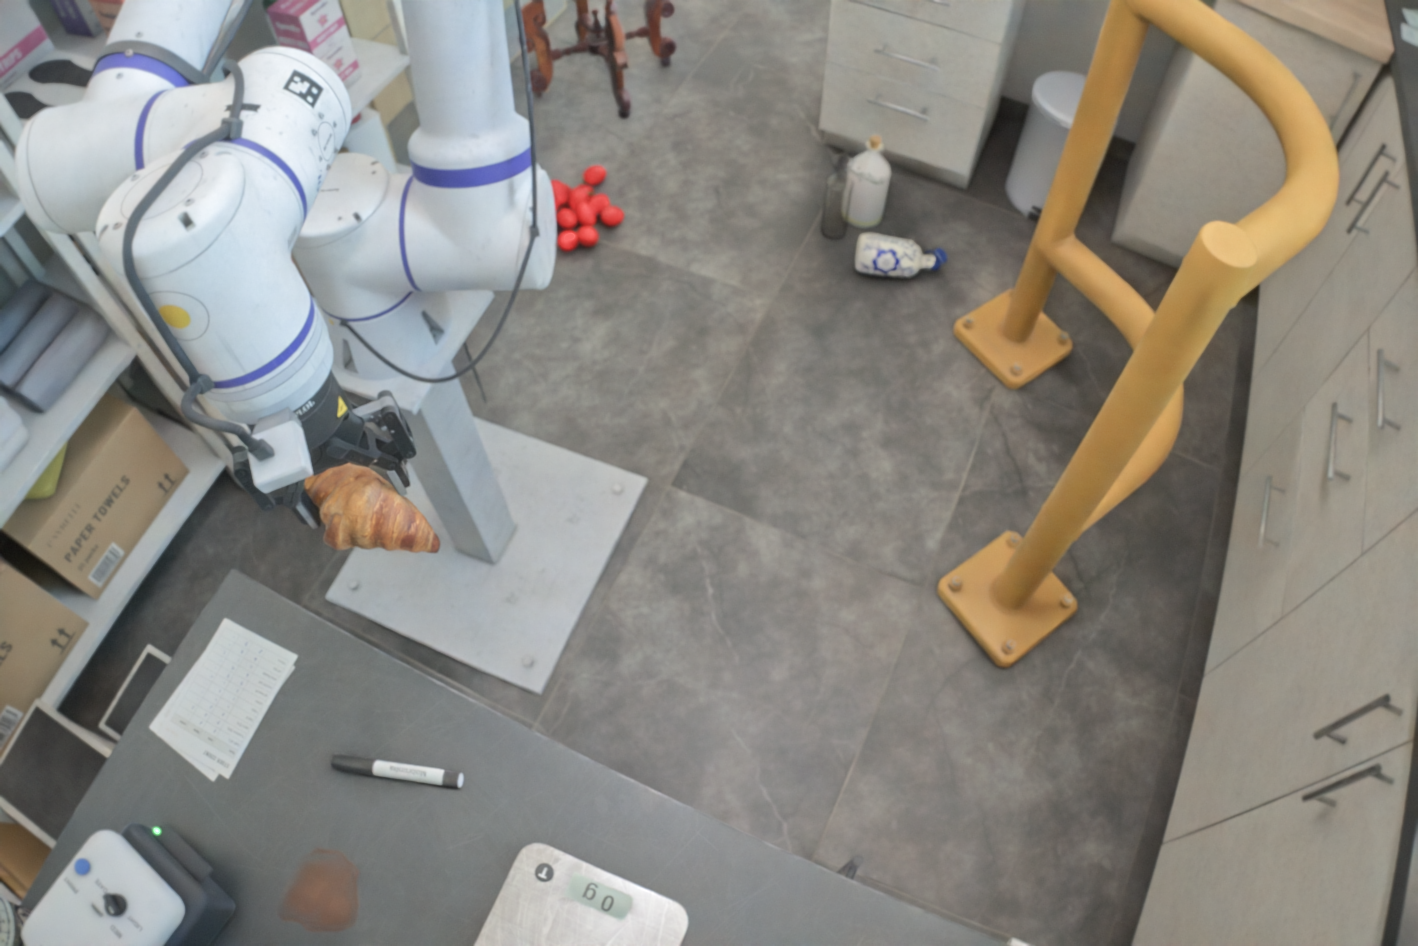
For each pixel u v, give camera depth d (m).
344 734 0.891
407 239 1.114
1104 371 2.176
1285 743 1.215
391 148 2.490
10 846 1.365
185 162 0.492
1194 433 2.080
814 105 2.697
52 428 1.516
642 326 2.281
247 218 0.503
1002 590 1.806
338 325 1.250
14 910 0.713
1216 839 1.310
